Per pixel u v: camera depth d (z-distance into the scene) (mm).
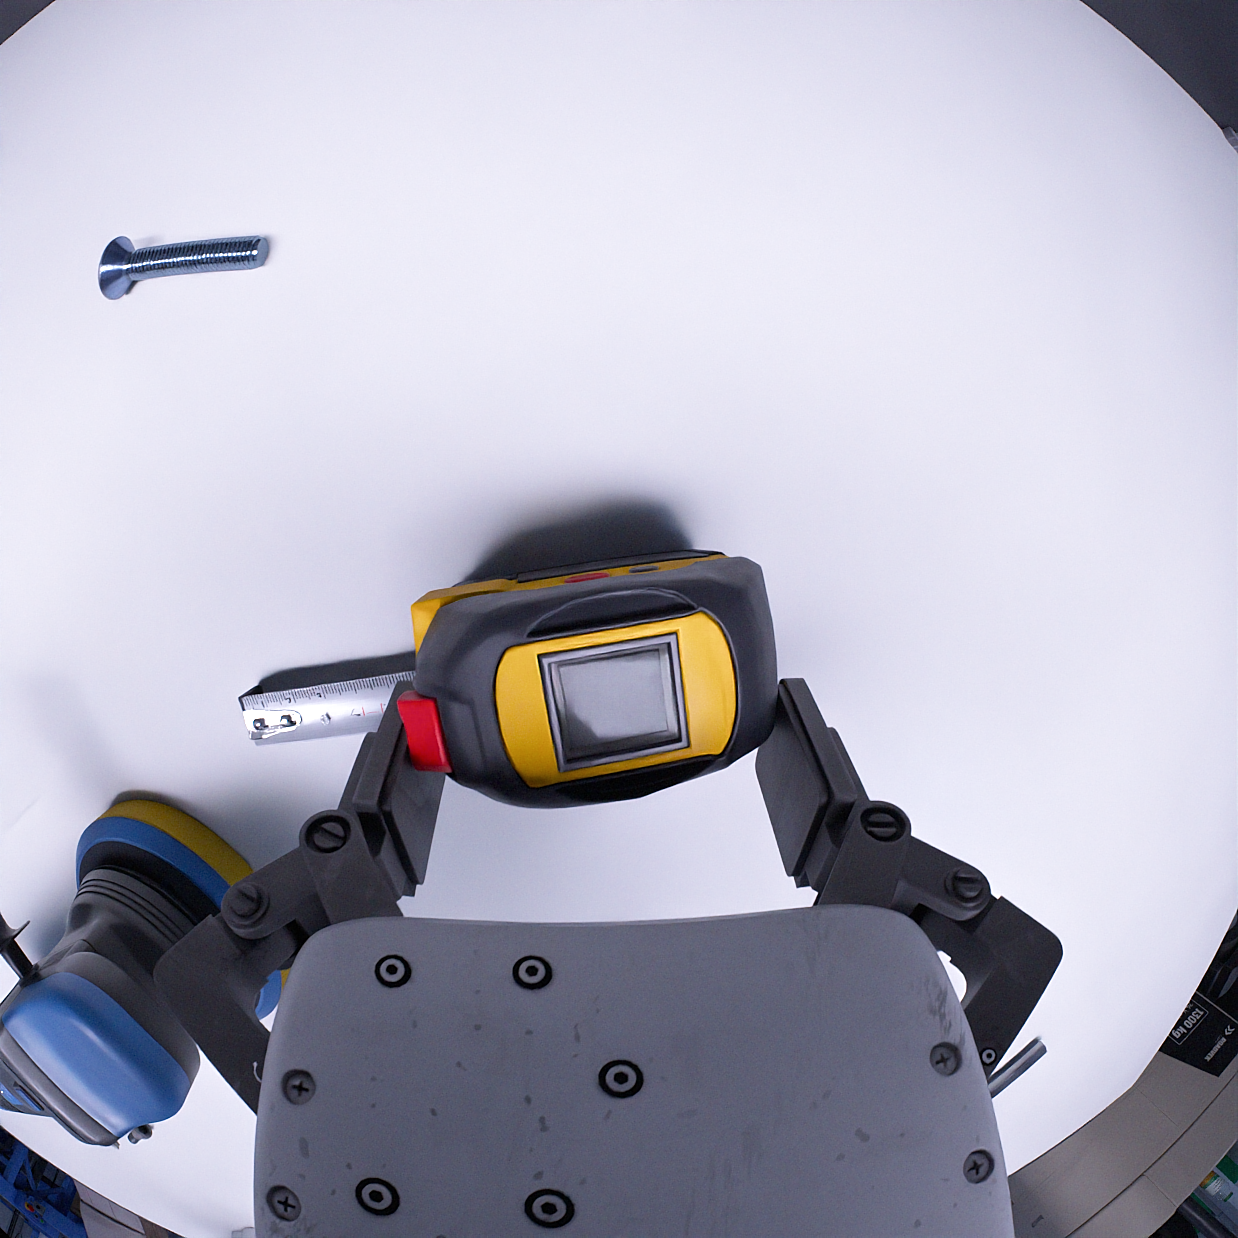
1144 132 184
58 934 152
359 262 145
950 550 191
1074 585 205
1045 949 77
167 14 90
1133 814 242
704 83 151
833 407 176
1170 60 160
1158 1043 384
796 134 159
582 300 159
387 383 154
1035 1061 260
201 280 135
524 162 148
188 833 151
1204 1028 909
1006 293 181
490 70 138
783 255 166
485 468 162
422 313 152
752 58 151
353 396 152
